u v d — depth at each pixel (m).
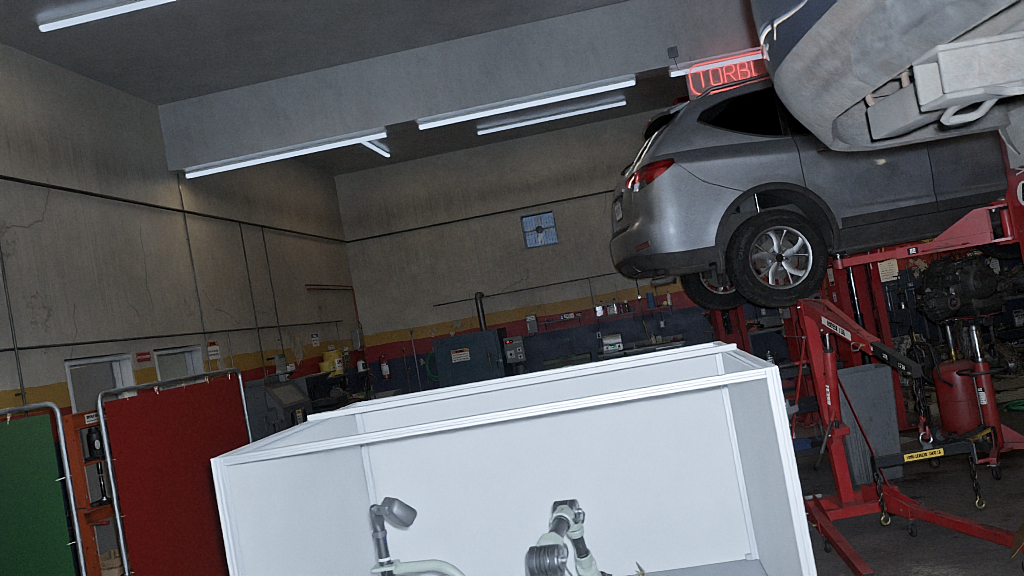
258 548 2.093
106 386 8.611
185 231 10.184
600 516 2.891
